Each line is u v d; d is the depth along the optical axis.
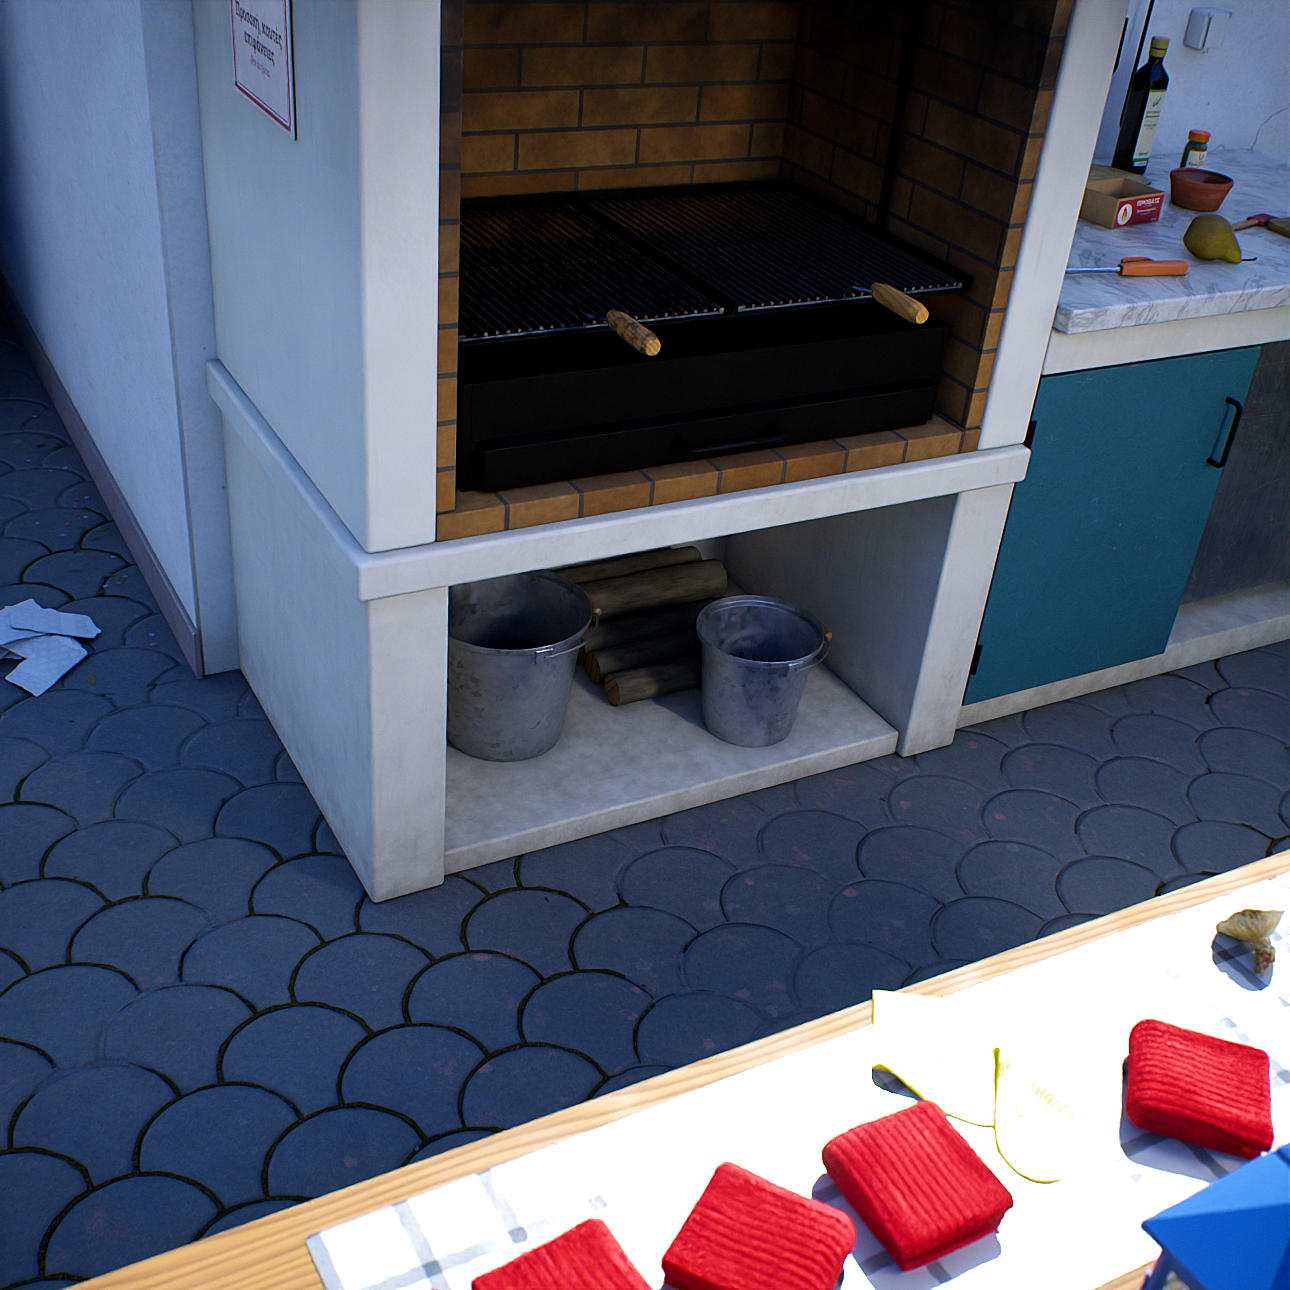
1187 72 3.251
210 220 2.396
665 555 3.055
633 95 2.563
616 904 2.432
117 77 2.448
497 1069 2.127
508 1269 0.970
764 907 2.458
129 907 2.329
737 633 2.806
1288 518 3.213
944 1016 1.231
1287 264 2.714
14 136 3.520
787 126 2.728
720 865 2.535
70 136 2.909
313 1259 0.999
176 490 2.709
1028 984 1.275
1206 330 2.615
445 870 2.442
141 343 2.716
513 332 2.045
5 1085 2.028
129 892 2.356
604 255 2.334
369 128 1.740
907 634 2.740
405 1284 0.989
